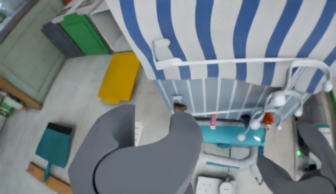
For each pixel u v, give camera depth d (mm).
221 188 514
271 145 589
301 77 248
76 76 1079
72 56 1083
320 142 136
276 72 256
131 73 875
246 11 177
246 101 372
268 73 265
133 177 75
